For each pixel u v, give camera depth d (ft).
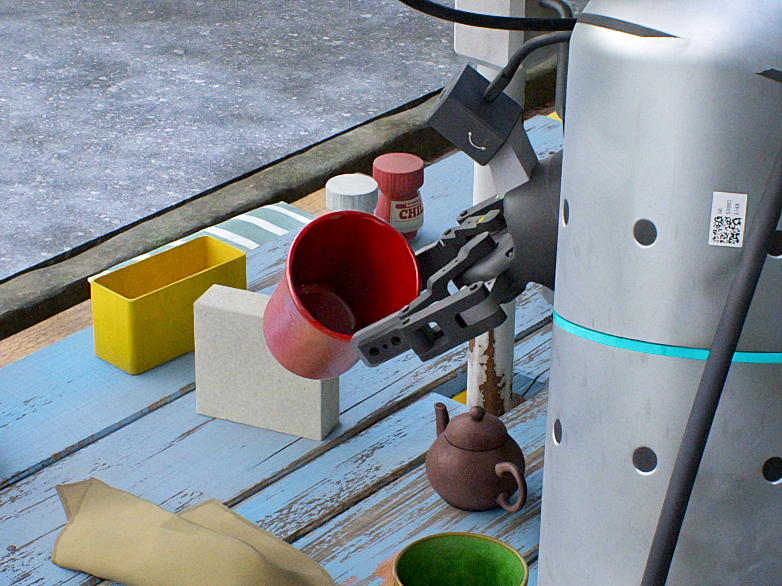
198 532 5.185
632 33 2.201
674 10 2.184
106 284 6.068
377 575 5.198
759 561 2.252
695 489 2.236
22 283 11.244
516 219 4.008
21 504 5.448
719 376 1.900
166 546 5.150
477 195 5.719
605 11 2.249
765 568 2.255
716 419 2.219
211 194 12.255
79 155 12.678
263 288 6.504
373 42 14.361
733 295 1.900
